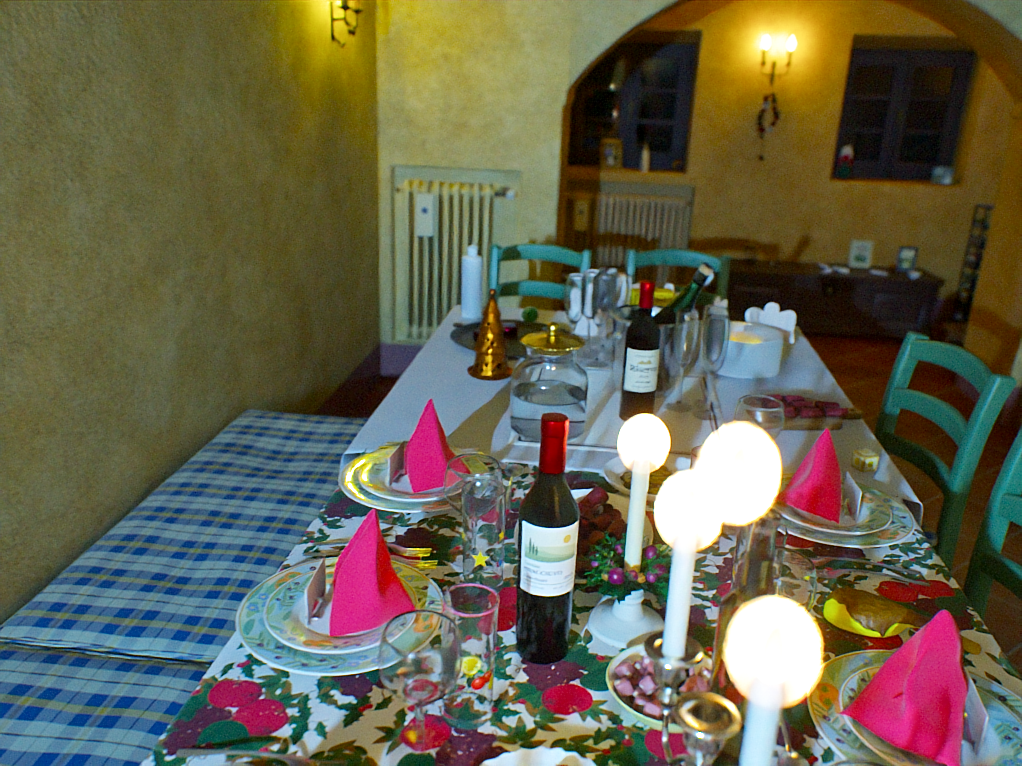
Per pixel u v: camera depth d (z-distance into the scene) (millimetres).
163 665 1504
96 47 1860
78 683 1450
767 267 5485
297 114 3026
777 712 639
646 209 5746
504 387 2096
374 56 3901
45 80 1705
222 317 2553
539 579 1069
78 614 1625
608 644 1160
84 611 1633
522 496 1557
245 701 1033
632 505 1132
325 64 3273
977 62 5436
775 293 5418
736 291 5445
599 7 3761
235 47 2513
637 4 3739
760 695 613
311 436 2449
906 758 957
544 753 944
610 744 987
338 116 3465
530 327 2582
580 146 5917
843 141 5710
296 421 2541
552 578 1068
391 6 3861
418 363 2243
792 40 5265
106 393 1988
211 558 1819
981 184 5477
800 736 1011
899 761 947
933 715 957
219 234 2494
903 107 5593
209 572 1775
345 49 3493
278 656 1083
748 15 5330
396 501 1504
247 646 1093
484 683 984
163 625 1601
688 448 1785
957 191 5506
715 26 5371
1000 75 4142
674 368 2041
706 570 1344
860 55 5539
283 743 971
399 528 1432
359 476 1550
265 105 2751
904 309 5354
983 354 4360
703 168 5643
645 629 1169
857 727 994
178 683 1456
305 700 1037
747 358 2164
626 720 1025
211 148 2409
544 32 3819
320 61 3217
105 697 1419
